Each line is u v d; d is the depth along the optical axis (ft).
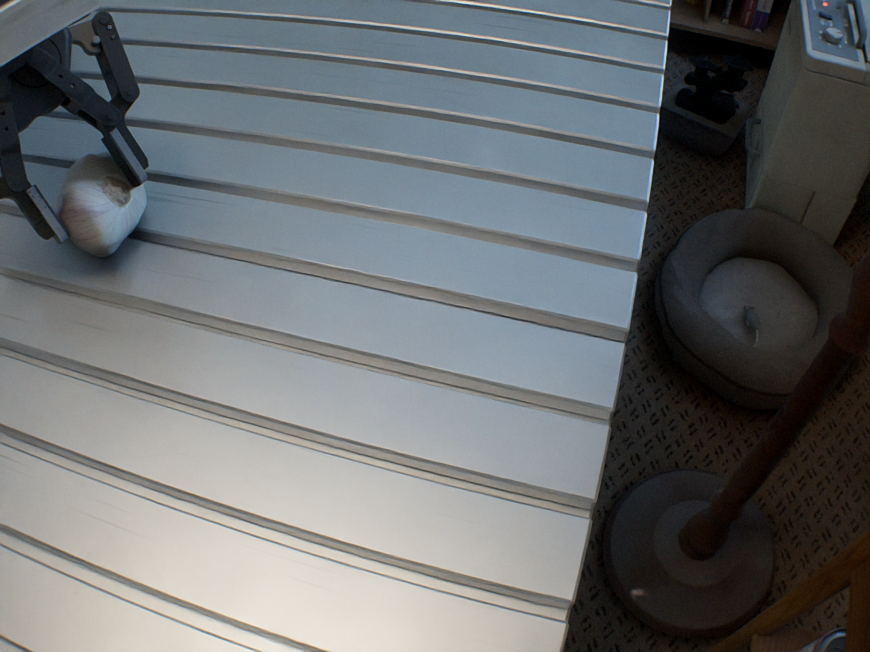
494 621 1.031
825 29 4.066
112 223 1.383
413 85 1.759
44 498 1.164
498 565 1.081
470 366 1.288
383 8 1.983
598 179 1.544
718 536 3.433
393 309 1.366
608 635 3.646
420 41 1.873
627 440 4.308
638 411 4.417
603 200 1.539
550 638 1.011
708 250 4.725
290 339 1.351
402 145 1.629
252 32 1.948
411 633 1.026
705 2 6.192
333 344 1.327
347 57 1.850
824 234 4.894
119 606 1.055
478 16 1.939
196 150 1.659
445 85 1.754
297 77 1.804
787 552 3.828
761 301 4.711
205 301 1.397
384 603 1.054
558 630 1.017
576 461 1.174
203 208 1.545
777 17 6.157
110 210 1.377
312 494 1.161
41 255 1.494
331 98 1.755
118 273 1.450
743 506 3.267
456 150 1.612
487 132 1.644
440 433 1.216
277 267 1.489
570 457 1.179
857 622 1.896
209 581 1.079
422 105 1.711
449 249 1.445
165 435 1.231
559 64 1.793
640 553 3.759
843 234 5.192
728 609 3.552
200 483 1.177
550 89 1.750
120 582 1.117
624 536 3.834
